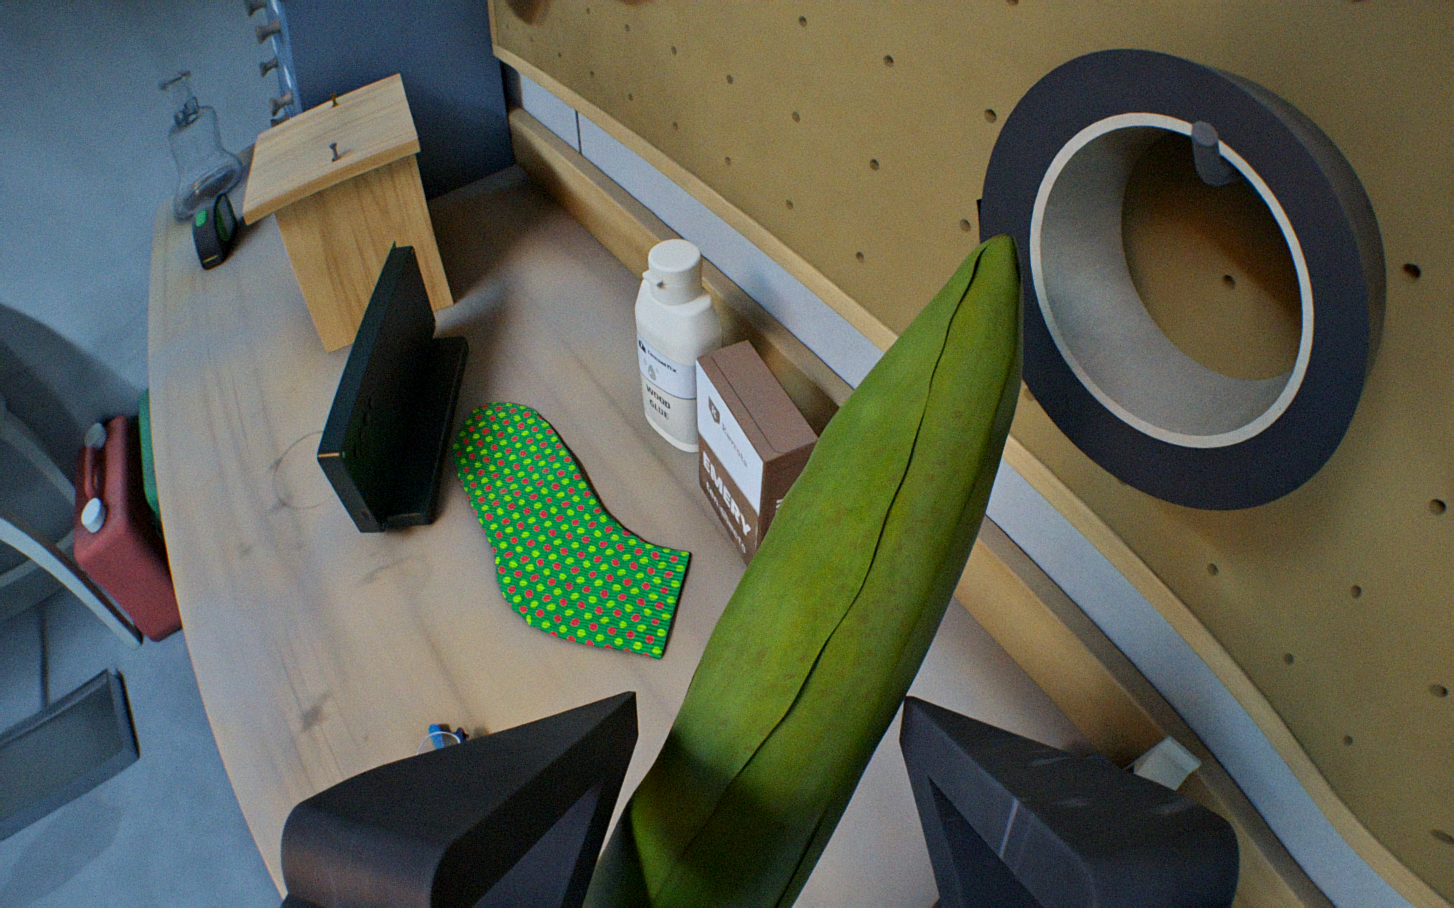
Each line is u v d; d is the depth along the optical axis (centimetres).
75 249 93.3
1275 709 25.4
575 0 44.4
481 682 41.2
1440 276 13.2
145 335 117.9
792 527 13.3
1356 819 21.9
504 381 54.1
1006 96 24.1
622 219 57.4
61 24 76.3
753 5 31.9
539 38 51.7
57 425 109.9
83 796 103.9
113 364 114.5
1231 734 31.4
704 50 36.9
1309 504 20.9
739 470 40.4
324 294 51.8
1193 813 7.0
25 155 81.8
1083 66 14.9
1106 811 7.6
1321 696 22.6
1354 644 20.4
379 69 54.0
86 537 101.5
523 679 41.4
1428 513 15.9
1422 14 11.7
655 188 54.5
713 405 40.5
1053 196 17.9
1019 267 15.7
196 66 88.8
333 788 7.6
